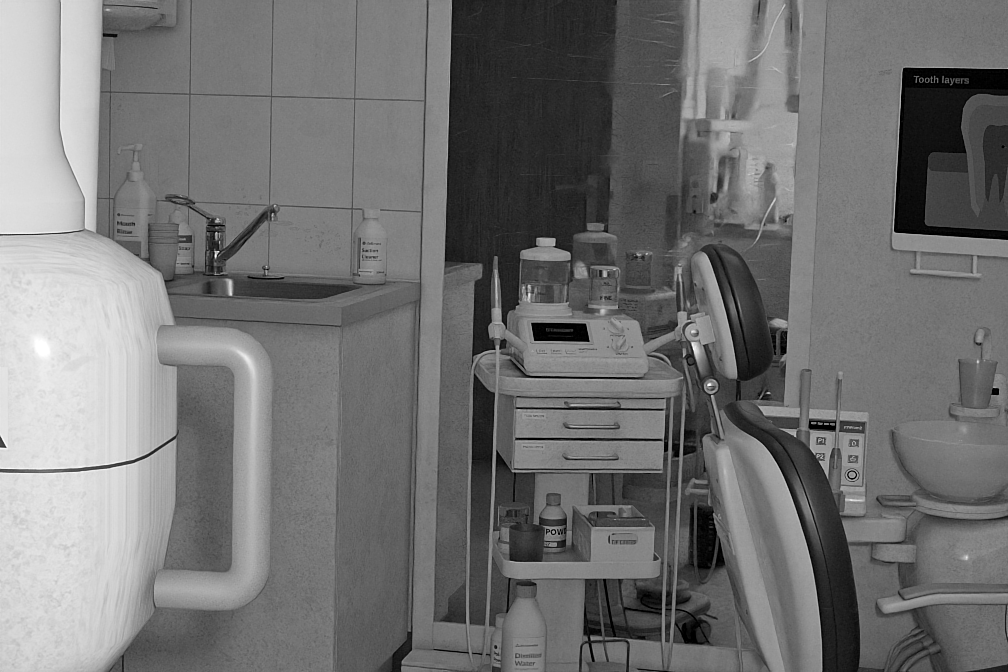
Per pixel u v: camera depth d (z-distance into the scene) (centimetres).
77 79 79.5
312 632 368.2
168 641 375.4
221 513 369.7
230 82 419.3
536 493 384.8
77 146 80.0
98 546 68.8
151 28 422.1
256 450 72.1
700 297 263.9
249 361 71.7
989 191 304.6
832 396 397.9
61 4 78.6
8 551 67.6
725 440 260.8
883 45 387.4
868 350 395.1
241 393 71.9
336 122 414.8
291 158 418.1
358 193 415.5
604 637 399.9
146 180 426.4
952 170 307.7
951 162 307.7
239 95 419.3
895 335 393.5
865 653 402.5
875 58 388.1
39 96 70.6
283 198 419.5
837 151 392.0
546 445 353.4
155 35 422.0
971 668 310.1
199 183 423.6
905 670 315.2
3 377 66.8
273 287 405.5
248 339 72.0
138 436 70.2
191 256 414.0
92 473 68.3
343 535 369.8
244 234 404.4
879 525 314.7
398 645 416.8
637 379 361.3
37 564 67.8
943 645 312.6
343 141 414.9
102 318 68.3
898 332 393.3
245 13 416.7
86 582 69.0
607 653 399.8
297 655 369.4
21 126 70.0
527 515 376.3
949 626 309.8
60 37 72.5
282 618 369.3
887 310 393.3
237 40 417.8
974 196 306.0
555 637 388.1
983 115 304.1
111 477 68.9
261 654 371.1
